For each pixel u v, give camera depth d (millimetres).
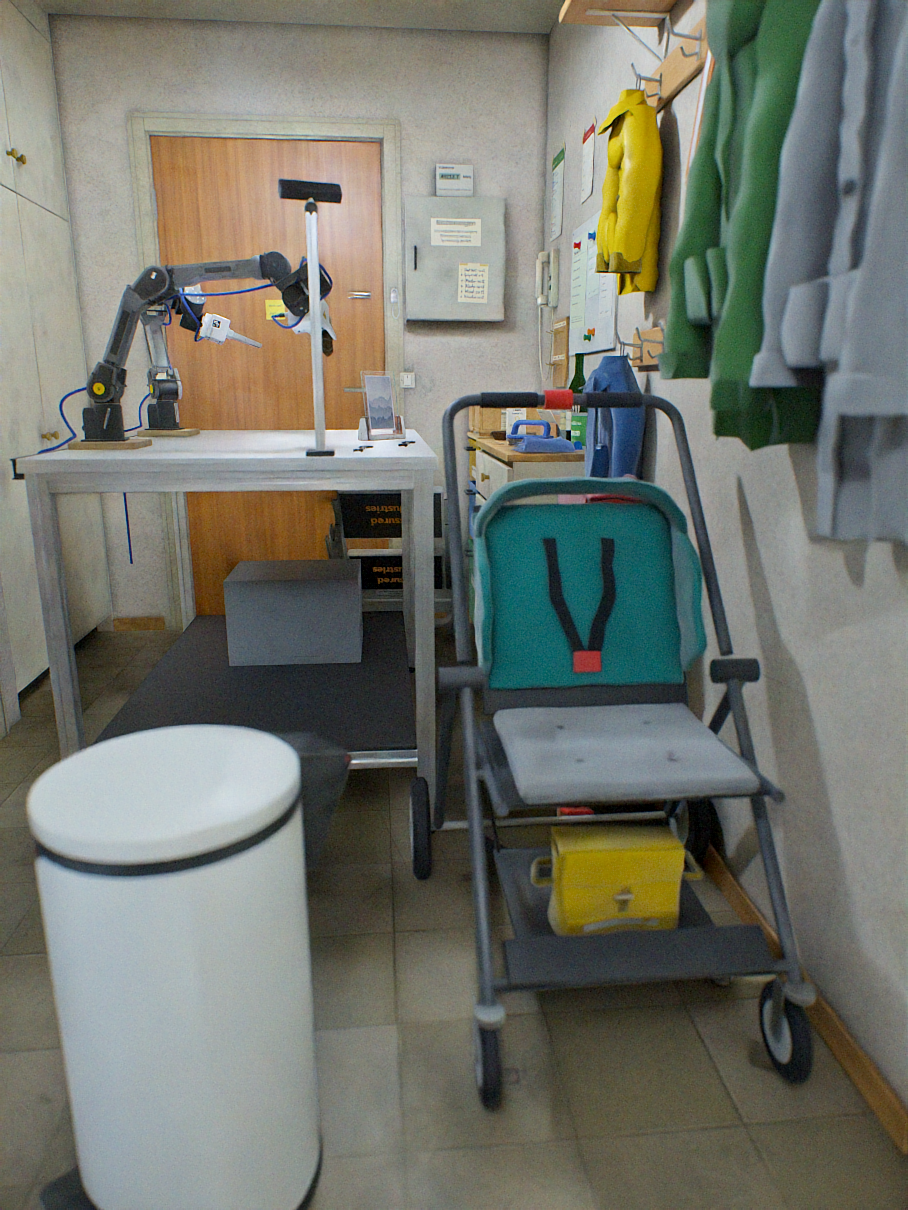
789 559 1480
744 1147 1188
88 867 866
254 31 3204
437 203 3317
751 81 1228
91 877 868
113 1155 966
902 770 1173
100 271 3362
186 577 3008
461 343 3567
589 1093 1279
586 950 1268
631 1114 1242
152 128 3242
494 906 1741
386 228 3414
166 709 2178
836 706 1339
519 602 1561
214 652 2651
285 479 1788
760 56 1168
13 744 2537
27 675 2805
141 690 2316
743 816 1696
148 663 3288
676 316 1461
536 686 1535
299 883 1021
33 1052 1358
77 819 885
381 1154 1177
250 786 953
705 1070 1322
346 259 3442
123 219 3323
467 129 3362
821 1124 1225
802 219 1088
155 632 3708
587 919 1354
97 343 3428
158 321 2577
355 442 2259
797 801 1473
